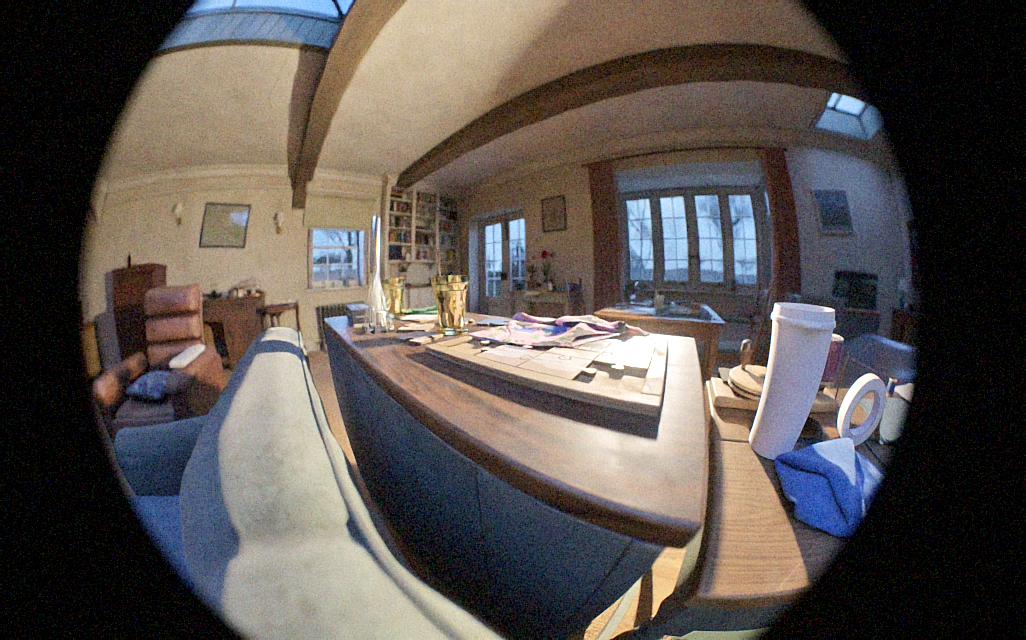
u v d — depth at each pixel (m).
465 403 0.211
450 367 0.305
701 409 0.151
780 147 1.023
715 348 1.000
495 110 1.966
